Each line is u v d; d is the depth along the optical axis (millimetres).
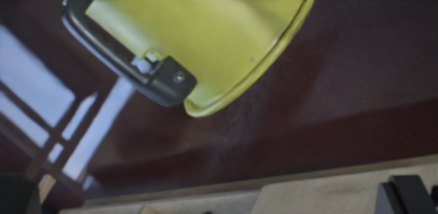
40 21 2222
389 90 1769
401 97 1769
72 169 3010
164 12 1261
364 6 1590
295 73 1879
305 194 1997
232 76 1313
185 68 1323
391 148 1947
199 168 2509
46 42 2304
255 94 2028
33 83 2564
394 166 1966
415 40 1600
